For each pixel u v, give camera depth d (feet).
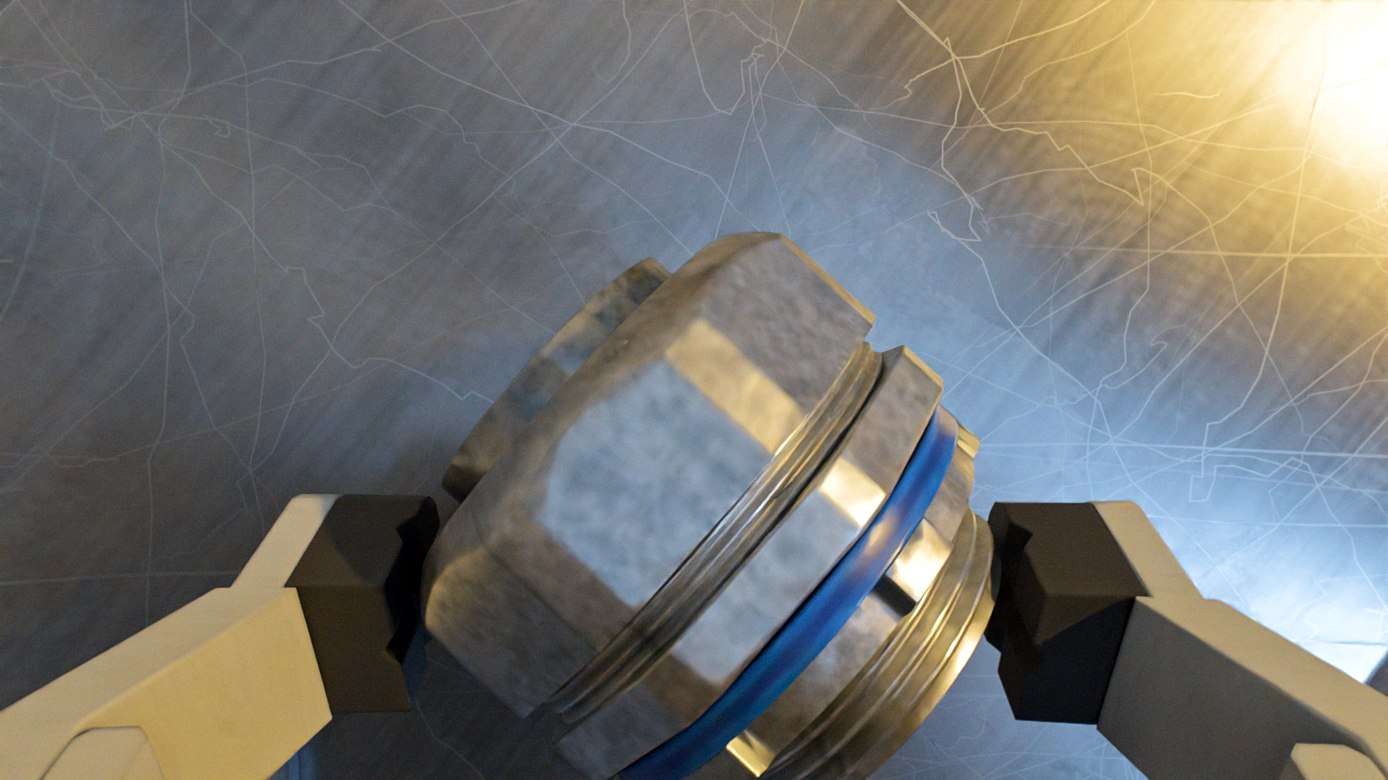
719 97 0.445
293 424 0.437
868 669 0.278
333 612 0.300
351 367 0.438
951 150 0.447
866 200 0.445
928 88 0.448
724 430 0.255
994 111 0.448
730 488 0.254
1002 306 0.445
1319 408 0.447
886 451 0.272
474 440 0.296
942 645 0.284
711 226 0.444
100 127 0.439
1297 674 0.259
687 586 0.259
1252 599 0.443
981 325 0.445
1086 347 0.445
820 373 0.275
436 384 0.439
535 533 0.254
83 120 0.439
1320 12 0.452
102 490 0.434
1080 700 0.314
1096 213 0.447
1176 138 0.449
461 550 0.268
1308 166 0.450
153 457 0.435
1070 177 0.448
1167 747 0.293
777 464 0.265
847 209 0.445
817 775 0.290
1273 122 0.450
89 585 0.433
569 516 0.253
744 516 0.260
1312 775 0.230
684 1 0.446
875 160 0.446
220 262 0.438
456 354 0.439
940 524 0.282
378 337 0.439
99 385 0.436
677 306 0.266
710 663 0.254
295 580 0.297
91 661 0.265
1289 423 0.446
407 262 0.440
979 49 0.449
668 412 0.255
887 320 0.444
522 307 0.441
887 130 0.447
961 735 0.439
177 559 0.434
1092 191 0.448
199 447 0.436
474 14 0.444
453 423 0.438
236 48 0.441
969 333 0.444
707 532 0.254
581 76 0.444
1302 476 0.445
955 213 0.446
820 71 0.447
